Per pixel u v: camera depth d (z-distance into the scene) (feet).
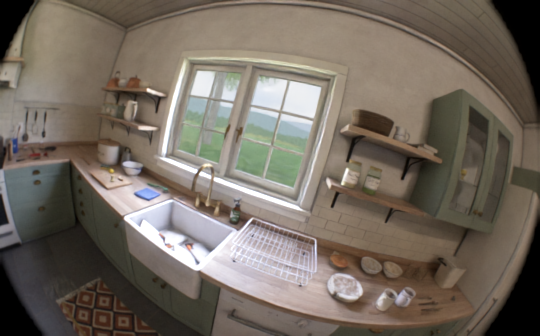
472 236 2.042
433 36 2.139
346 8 2.789
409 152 2.421
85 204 3.560
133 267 2.998
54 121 3.441
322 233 3.570
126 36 5.103
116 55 5.228
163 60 4.445
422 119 2.745
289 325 1.915
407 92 2.790
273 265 2.659
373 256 3.231
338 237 3.475
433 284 2.110
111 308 2.309
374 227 3.229
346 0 2.590
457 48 1.850
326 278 2.508
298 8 3.221
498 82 1.303
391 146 2.591
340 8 2.846
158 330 2.461
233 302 2.114
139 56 4.804
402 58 2.705
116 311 2.321
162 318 2.860
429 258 2.785
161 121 4.587
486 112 1.385
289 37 3.386
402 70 2.754
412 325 1.262
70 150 4.082
